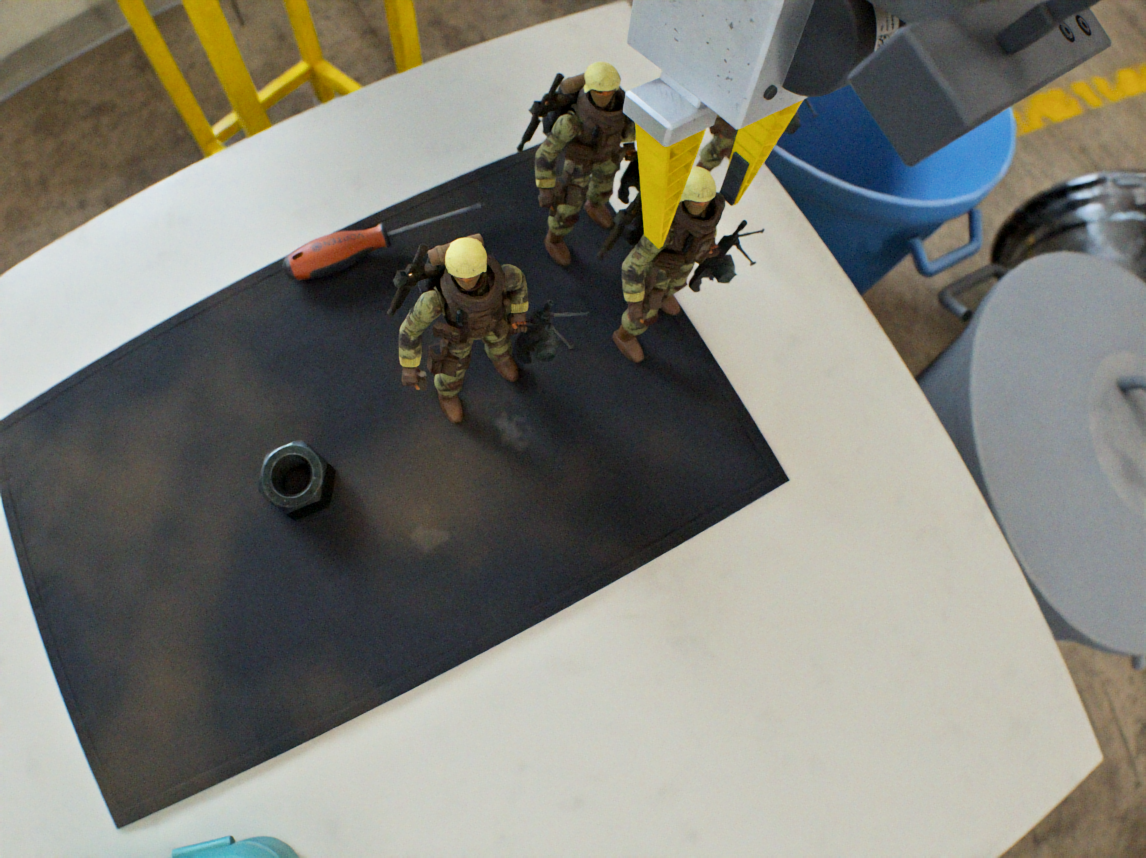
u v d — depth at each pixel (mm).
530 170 497
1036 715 410
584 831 392
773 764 403
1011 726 408
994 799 396
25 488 430
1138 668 661
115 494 431
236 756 393
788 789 399
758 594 429
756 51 200
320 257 449
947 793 397
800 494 445
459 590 422
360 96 518
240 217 488
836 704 412
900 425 459
